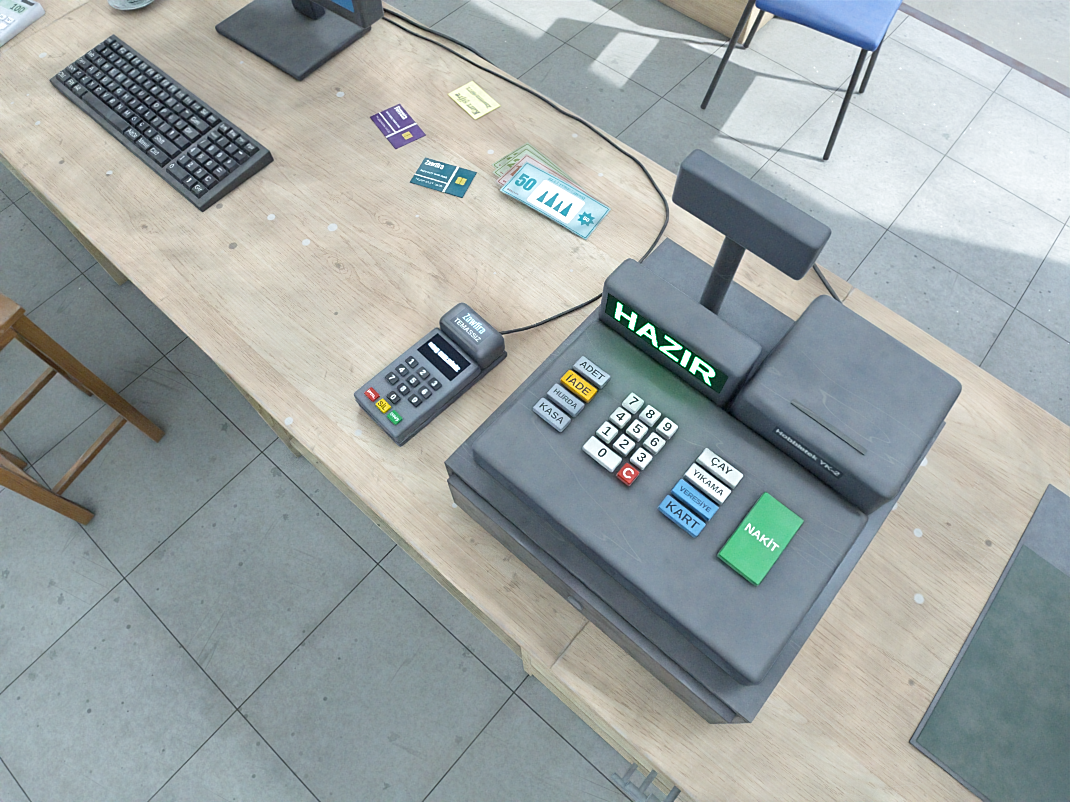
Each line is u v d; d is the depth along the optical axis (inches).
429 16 101.41
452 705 60.10
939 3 104.76
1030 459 31.90
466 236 37.42
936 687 27.44
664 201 38.45
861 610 28.82
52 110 41.86
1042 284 80.74
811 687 27.47
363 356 34.08
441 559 29.70
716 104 93.45
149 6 46.44
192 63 43.70
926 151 90.17
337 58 43.84
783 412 24.90
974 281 80.77
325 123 41.20
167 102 40.73
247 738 58.67
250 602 63.82
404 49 44.24
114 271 77.71
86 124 41.27
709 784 25.92
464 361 32.44
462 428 32.41
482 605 28.87
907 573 29.52
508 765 58.02
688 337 25.36
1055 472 31.61
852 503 25.21
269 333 34.64
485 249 37.03
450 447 31.99
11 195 85.85
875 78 96.44
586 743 58.83
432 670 61.38
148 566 65.16
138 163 39.79
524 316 35.17
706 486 25.02
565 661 27.89
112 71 42.10
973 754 26.21
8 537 66.18
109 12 46.21
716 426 26.44
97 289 79.32
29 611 63.07
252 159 38.89
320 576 64.97
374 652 62.00
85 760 57.57
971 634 28.29
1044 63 98.96
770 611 23.39
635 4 103.06
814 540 24.49
